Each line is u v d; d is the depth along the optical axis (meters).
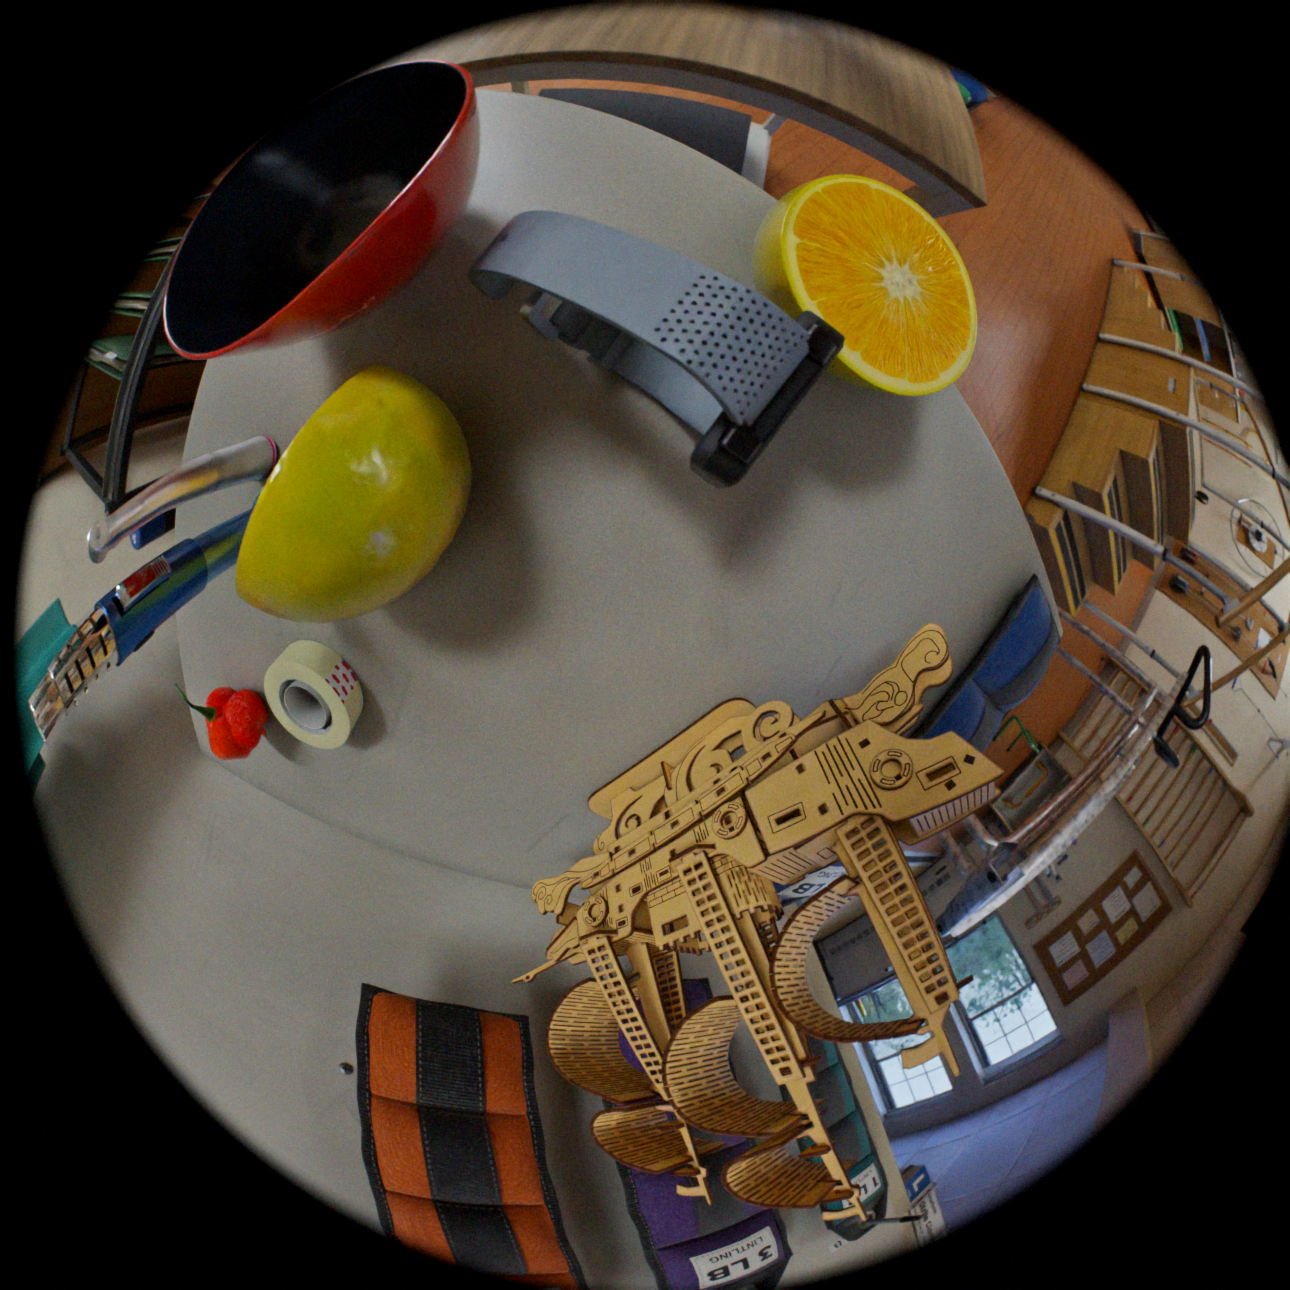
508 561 0.151
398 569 0.087
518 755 0.205
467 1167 0.052
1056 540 1.032
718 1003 0.105
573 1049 0.123
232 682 0.142
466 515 0.138
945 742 0.121
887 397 0.138
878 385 0.090
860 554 0.178
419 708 0.178
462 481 0.097
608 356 0.110
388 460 0.069
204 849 0.118
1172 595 1.488
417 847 0.238
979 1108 0.912
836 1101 0.167
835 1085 0.184
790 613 0.189
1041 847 0.337
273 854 0.163
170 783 0.119
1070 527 1.013
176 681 0.166
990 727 0.249
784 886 0.315
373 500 0.070
